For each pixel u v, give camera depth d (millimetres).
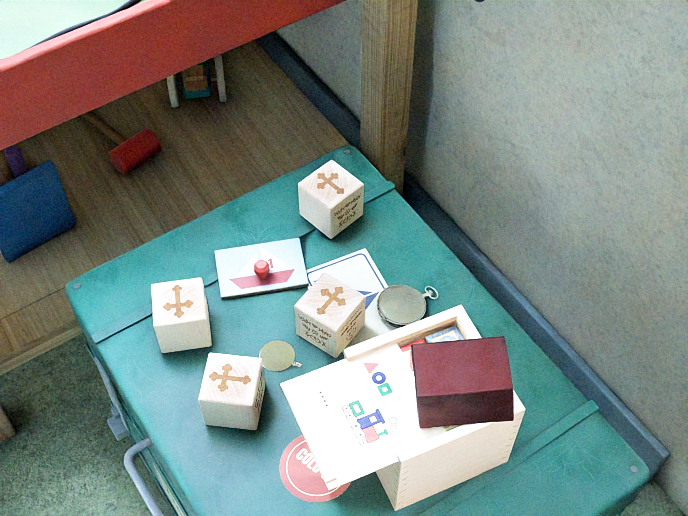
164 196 1240
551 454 856
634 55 869
